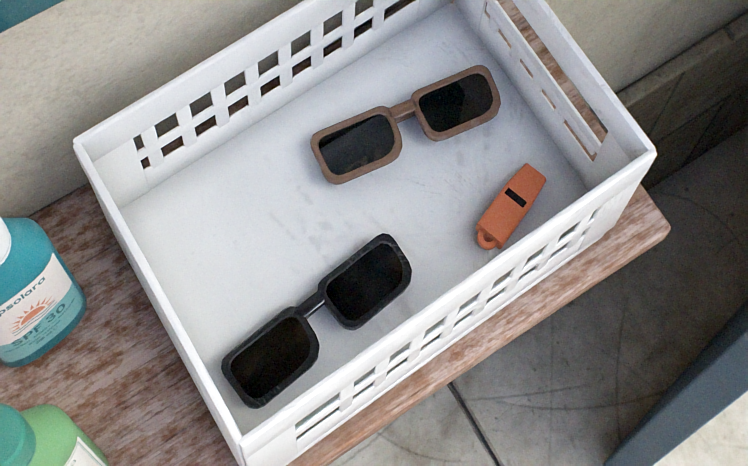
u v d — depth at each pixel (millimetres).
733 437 1578
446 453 1558
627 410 1587
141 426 693
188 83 662
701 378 1146
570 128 776
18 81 623
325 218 738
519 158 758
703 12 1245
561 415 1582
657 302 1648
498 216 724
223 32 703
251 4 697
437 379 708
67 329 703
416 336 629
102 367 706
